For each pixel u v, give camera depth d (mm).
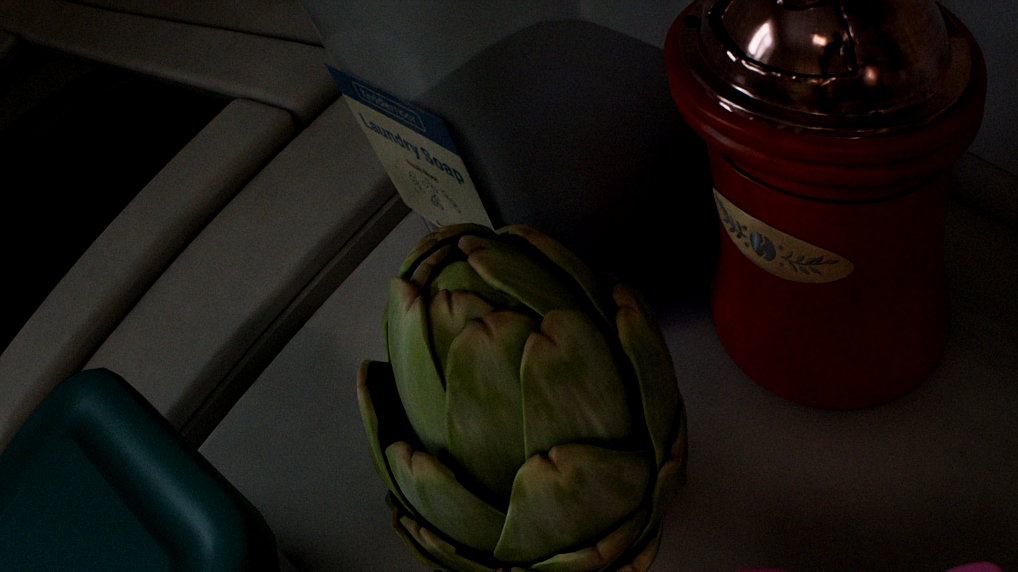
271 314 381
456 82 204
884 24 161
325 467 332
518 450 194
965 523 261
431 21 187
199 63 463
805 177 188
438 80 205
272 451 342
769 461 286
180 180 413
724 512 285
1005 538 256
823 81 171
